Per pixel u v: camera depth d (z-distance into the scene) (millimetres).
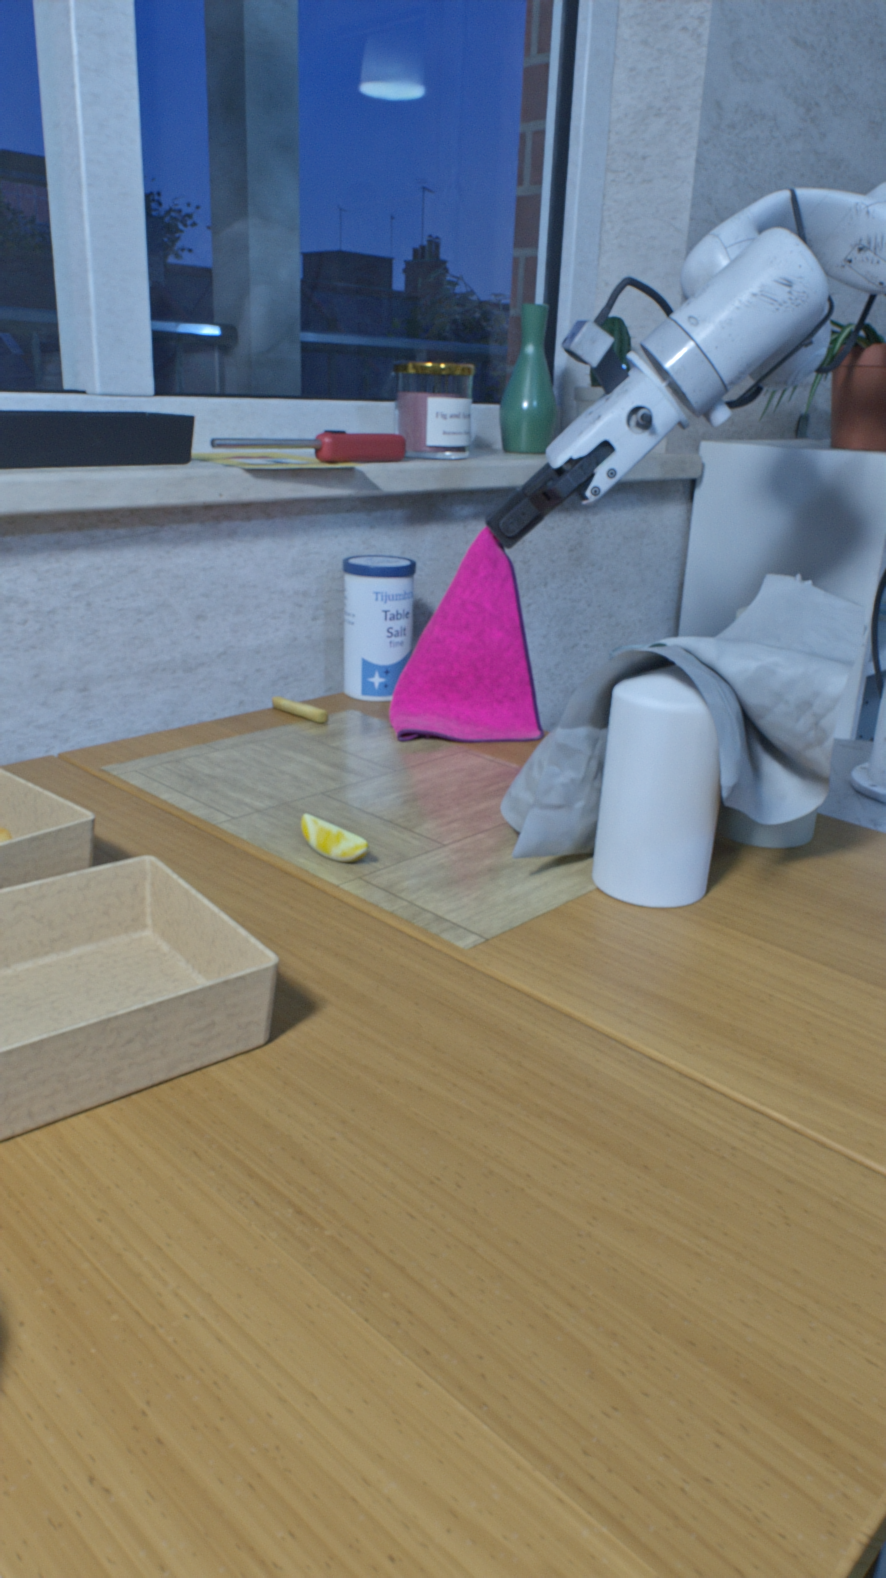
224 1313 360
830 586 1369
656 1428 326
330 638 1096
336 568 1077
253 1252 385
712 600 1489
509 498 909
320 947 592
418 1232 397
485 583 933
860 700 1389
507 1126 455
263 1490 303
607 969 581
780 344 852
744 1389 339
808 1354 353
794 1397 337
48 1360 340
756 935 625
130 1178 418
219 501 921
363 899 648
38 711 891
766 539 1415
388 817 769
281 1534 292
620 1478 310
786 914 651
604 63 1334
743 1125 461
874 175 1611
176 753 880
